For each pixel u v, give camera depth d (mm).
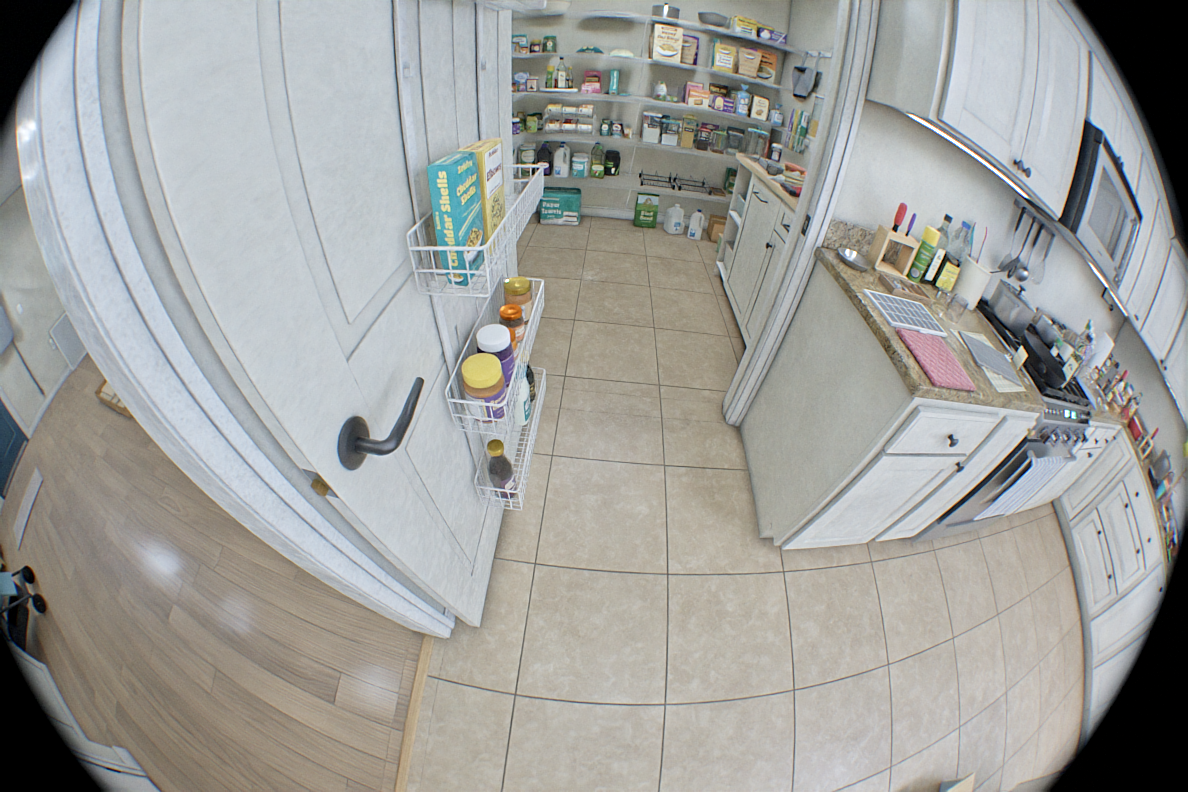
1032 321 926
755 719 803
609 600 1130
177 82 92
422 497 629
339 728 706
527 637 1030
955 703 592
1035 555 923
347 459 380
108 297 130
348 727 718
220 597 906
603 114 2673
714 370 1929
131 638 566
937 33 309
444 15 390
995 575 948
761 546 1256
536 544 1265
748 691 878
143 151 98
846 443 857
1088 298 693
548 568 1205
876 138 745
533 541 1273
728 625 1052
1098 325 737
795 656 943
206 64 107
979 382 602
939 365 617
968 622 839
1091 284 634
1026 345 659
